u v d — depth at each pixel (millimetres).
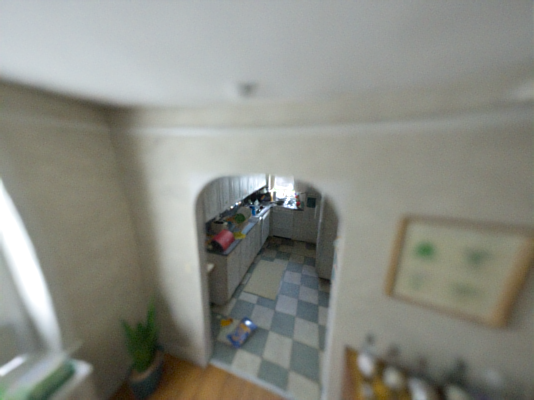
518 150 871
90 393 1485
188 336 2004
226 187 2840
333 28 458
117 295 1766
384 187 1041
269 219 4603
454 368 1208
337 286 1299
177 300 1910
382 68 684
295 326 2443
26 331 1471
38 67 838
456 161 928
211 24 447
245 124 1188
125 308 1858
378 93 941
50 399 1322
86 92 1133
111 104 1401
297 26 447
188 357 2076
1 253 1313
